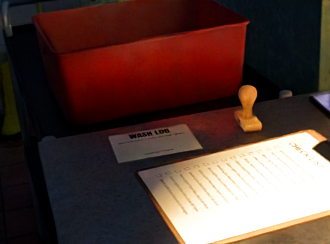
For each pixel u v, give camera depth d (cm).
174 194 89.5
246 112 107.4
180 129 108.9
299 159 96.4
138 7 145.3
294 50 142.3
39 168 181.7
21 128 192.0
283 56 148.5
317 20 129.7
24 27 182.0
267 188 89.4
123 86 120.6
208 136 106.4
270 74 157.6
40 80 145.8
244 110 107.5
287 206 84.9
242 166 95.5
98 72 117.5
